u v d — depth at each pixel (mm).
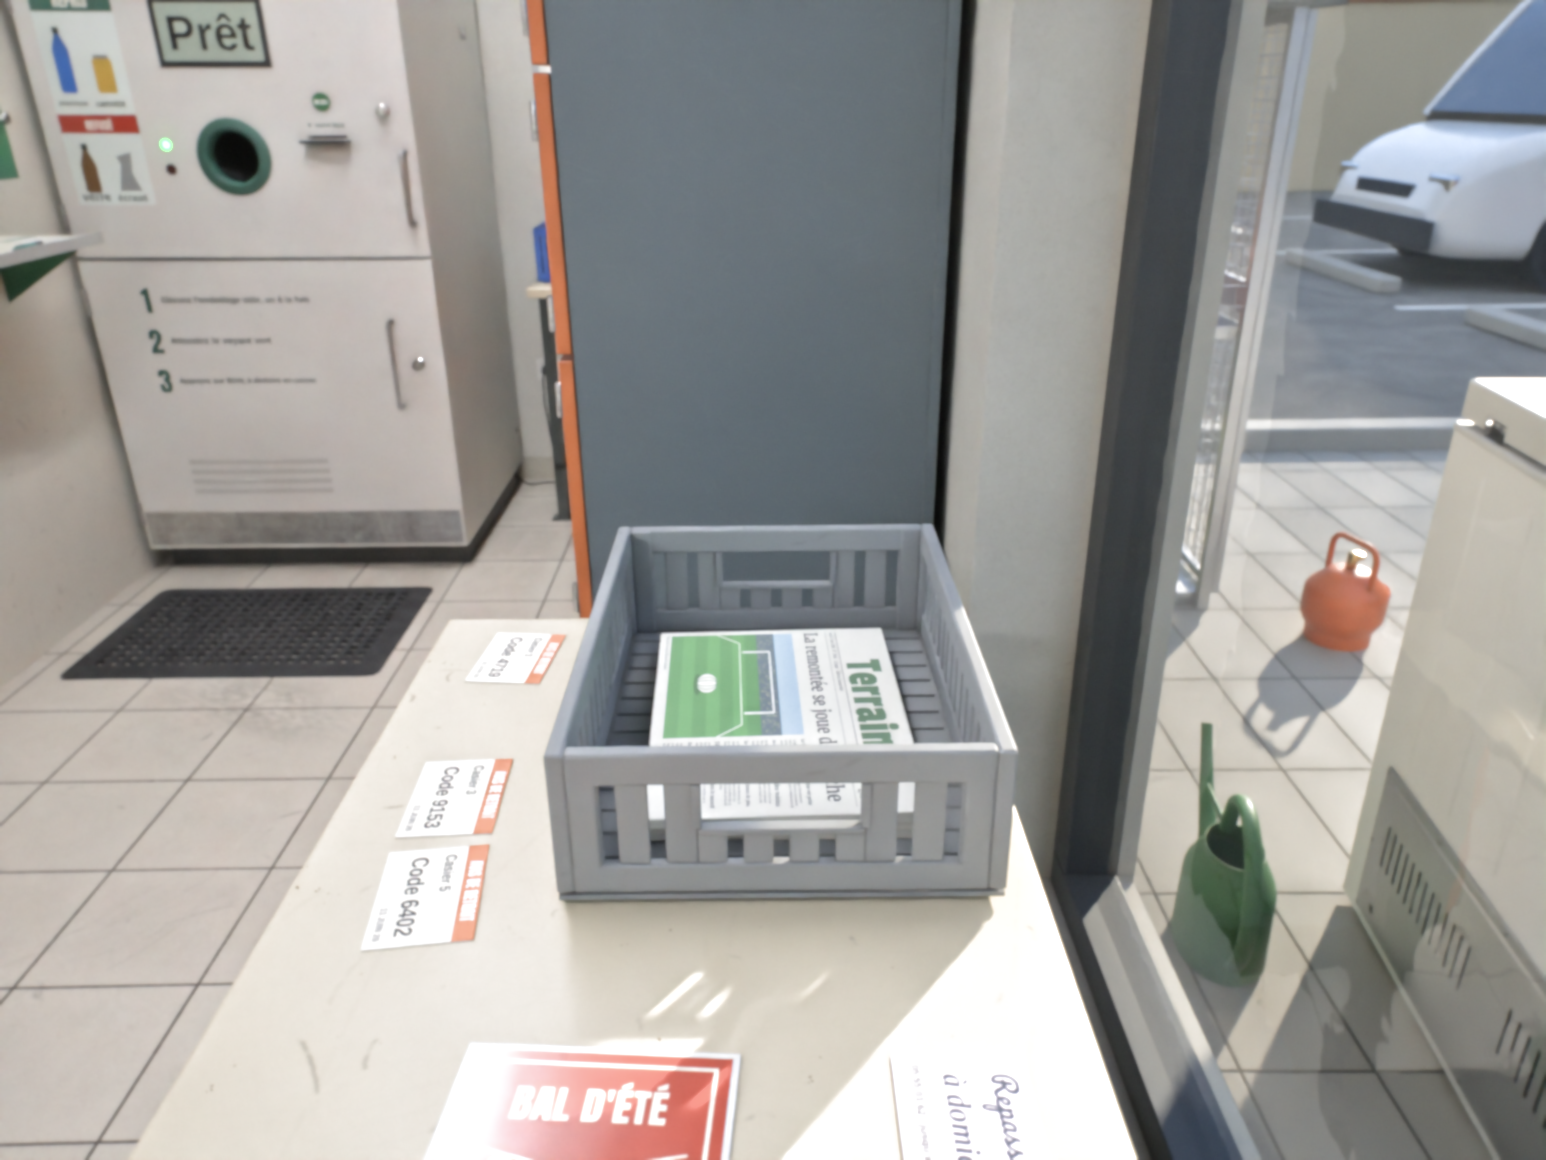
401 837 828
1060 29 1130
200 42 2863
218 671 2866
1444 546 1725
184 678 2846
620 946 723
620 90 1334
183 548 3496
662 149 1360
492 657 1085
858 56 1320
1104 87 1151
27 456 2919
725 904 758
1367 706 2671
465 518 3403
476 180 3580
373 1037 657
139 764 2489
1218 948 1832
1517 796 1507
